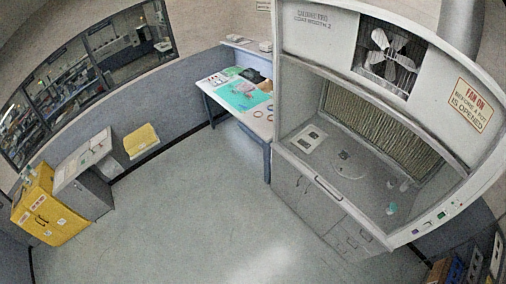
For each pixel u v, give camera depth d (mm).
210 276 1521
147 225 1915
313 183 1267
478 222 462
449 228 798
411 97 472
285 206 1981
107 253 1619
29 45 609
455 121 330
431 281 725
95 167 1966
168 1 1482
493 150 166
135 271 1511
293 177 1479
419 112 466
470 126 271
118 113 1893
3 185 727
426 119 448
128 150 1938
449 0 191
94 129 1752
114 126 1940
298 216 1883
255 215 1946
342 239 1285
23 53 584
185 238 1809
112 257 1593
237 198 2105
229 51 2417
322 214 1373
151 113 2222
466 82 236
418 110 467
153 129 2314
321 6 572
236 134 2798
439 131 410
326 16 587
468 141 293
